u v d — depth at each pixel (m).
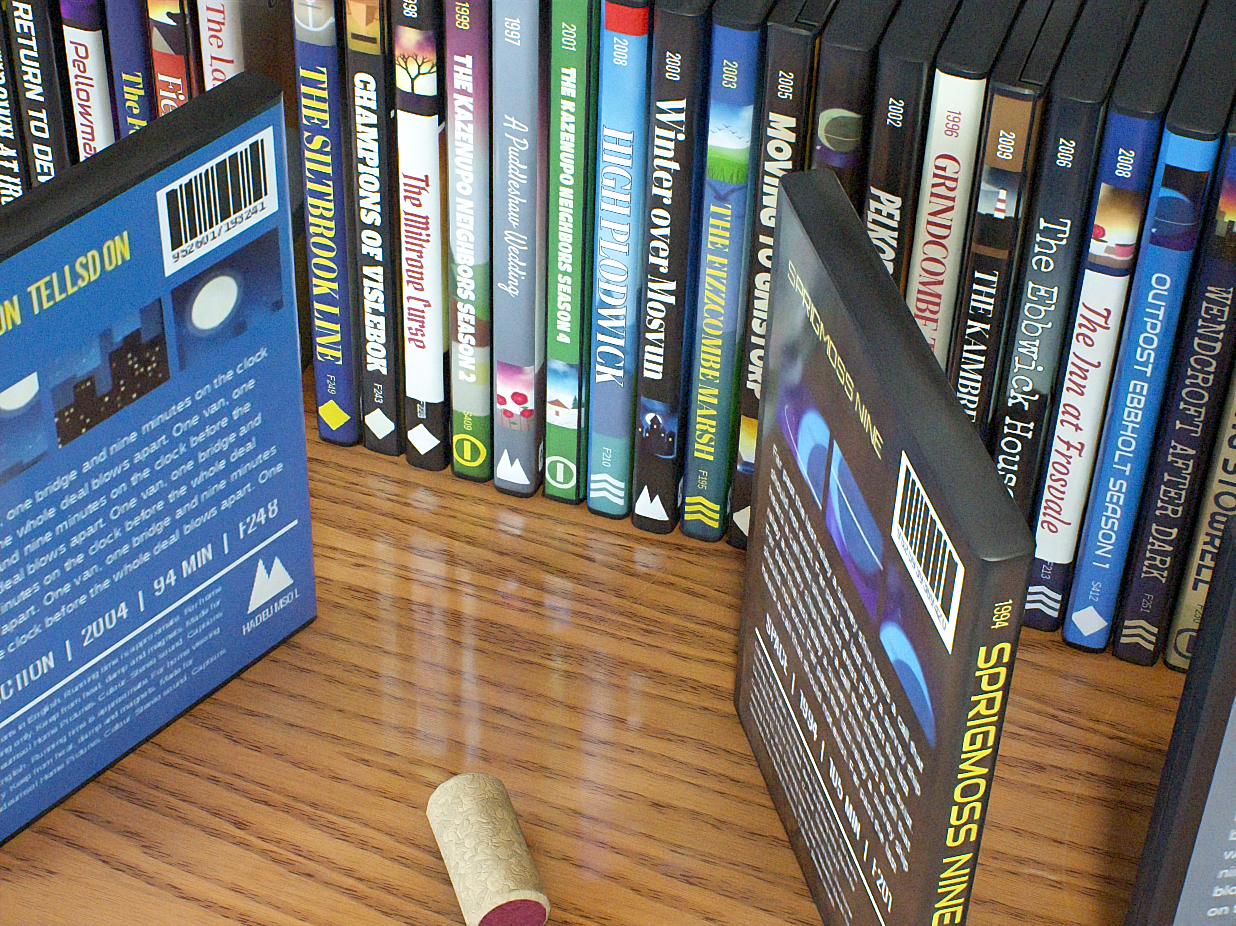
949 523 0.582
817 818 0.723
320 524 0.841
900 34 0.707
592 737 0.782
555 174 0.765
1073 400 0.755
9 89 0.816
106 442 0.696
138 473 0.712
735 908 0.740
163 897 0.737
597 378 0.809
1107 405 0.766
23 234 0.638
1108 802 0.770
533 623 0.814
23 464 0.676
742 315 0.783
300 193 0.848
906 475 0.605
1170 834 0.634
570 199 0.769
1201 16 0.729
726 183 0.746
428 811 0.744
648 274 0.774
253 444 0.744
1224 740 0.611
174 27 0.775
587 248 0.781
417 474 0.858
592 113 0.749
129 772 0.768
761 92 0.732
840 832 0.704
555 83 0.744
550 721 0.786
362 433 0.868
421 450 0.854
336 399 0.852
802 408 0.674
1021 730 0.789
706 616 0.818
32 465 0.678
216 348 0.712
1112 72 0.698
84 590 0.719
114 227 0.659
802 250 0.652
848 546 0.656
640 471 0.826
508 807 0.739
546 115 0.760
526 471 0.843
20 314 0.648
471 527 0.842
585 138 0.754
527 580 0.826
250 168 0.687
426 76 0.756
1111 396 0.748
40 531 0.693
